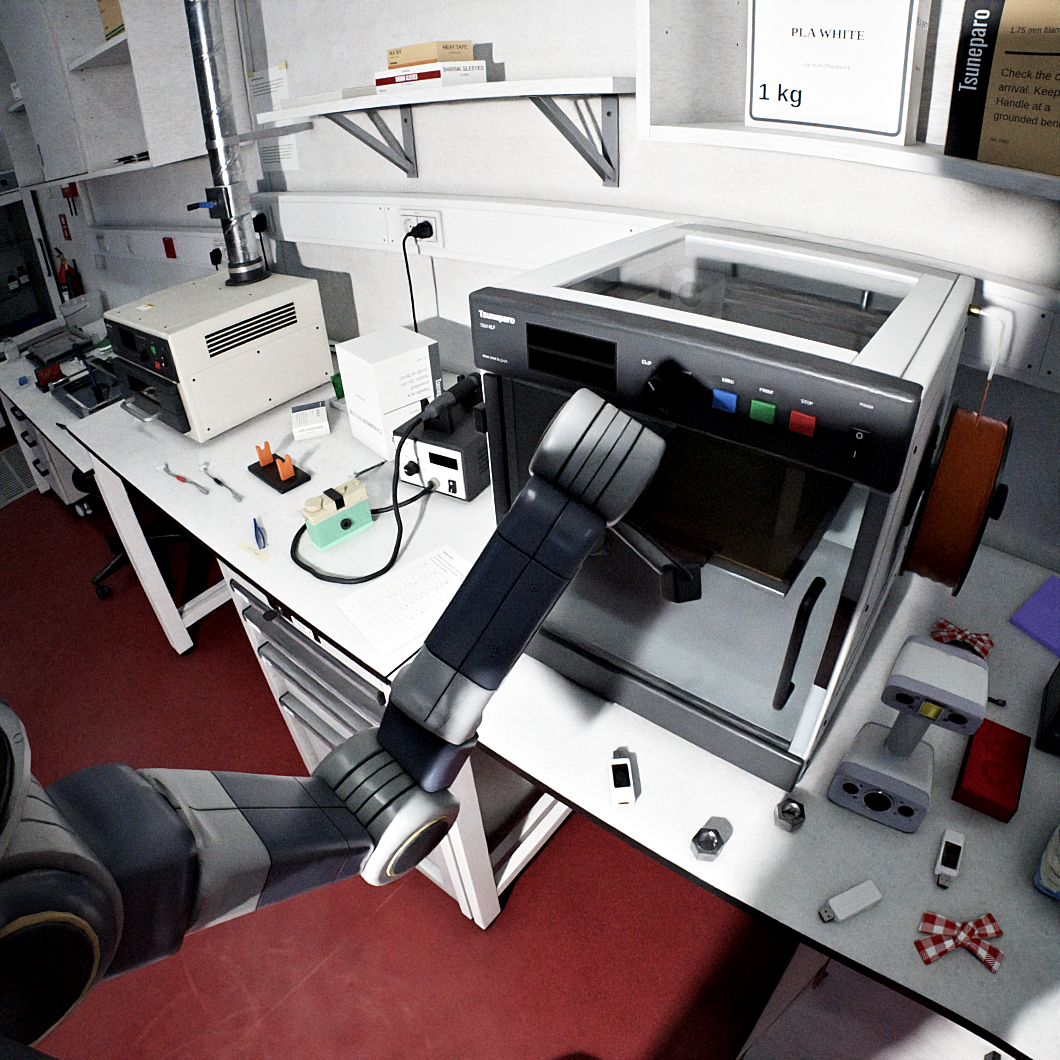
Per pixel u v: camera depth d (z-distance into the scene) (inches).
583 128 44.83
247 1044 45.37
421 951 53.19
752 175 39.28
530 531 15.91
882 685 31.85
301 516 46.83
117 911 9.03
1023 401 34.93
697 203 42.64
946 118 29.53
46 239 139.90
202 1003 47.93
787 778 26.45
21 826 7.91
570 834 62.65
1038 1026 18.02
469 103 49.50
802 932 22.22
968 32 20.58
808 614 20.31
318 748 63.30
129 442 58.69
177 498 49.77
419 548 43.18
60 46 63.06
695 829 26.42
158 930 9.87
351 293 71.01
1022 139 21.57
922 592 37.24
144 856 9.61
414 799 17.30
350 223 61.12
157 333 51.72
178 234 85.03
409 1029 47.31
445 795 17.98
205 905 10.78
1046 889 21.27
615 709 31.97
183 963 50.83
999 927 20.78
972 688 20.09
